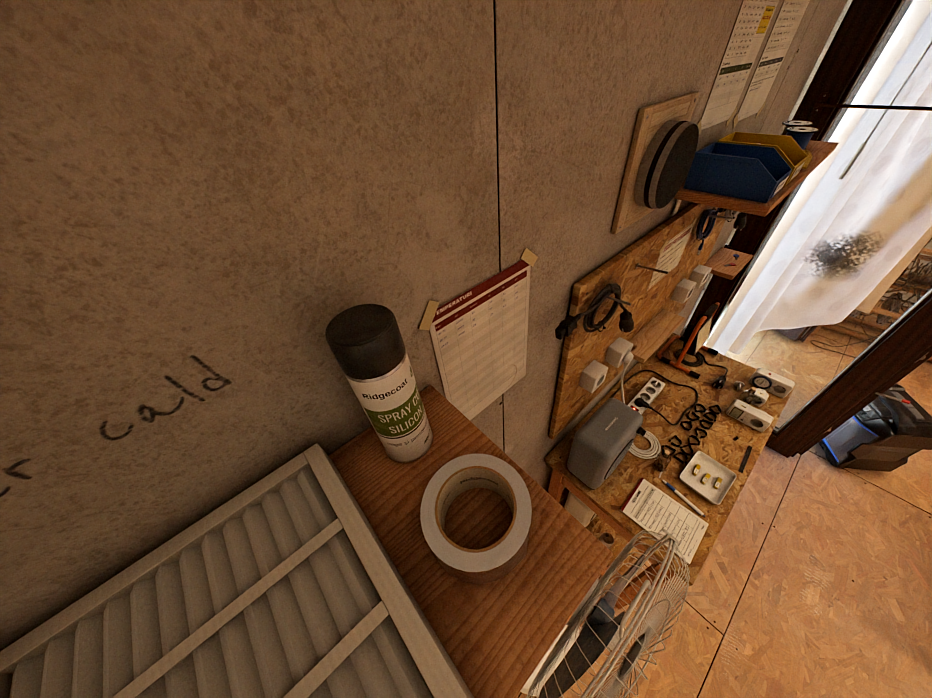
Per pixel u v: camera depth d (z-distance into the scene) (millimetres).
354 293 334
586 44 382
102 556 290
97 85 171
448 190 350
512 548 283
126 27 169
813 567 1493
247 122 217
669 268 1000
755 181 648
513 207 432
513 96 348
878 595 1406
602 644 484
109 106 177
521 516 301
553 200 483
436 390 485
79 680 247
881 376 1374
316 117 241
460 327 477
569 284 650
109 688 242
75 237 191
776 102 999
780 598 1422
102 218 195
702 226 947
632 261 761
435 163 325
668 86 545
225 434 313
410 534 342
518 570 312
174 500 311
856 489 1722
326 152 257
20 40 152
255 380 307
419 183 323
